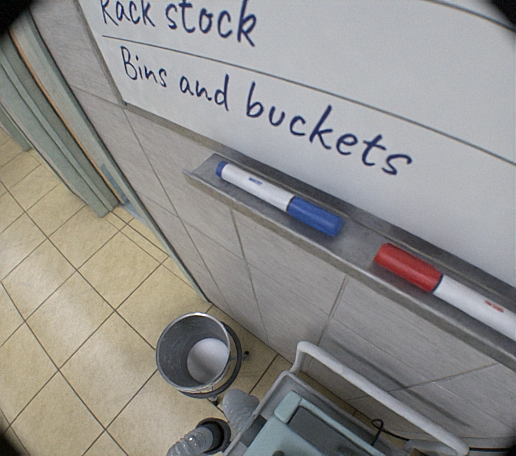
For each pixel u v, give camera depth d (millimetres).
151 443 1154
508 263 176
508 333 178
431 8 108
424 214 196
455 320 188
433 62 125
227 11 172
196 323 1163
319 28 147
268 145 249
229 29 182
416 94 141
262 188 260
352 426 694
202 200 496
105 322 1479
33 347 1421
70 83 486
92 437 1171
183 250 934
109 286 1597
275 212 264
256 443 453
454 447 411
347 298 419
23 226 1913
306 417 462
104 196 1817
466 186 160
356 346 554
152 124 401
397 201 204
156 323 1459
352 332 511
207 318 1112
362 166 201
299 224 254
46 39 410
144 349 1389
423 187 181
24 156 2389
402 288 214
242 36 181
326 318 543
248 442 567
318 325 607
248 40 180
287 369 1292
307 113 197
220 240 600
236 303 1041
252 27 171
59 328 1474
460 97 128
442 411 525
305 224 254
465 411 452
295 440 451
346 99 170
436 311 193
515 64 101
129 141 510
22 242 1832
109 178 1725
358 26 134
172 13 200
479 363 317
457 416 494
